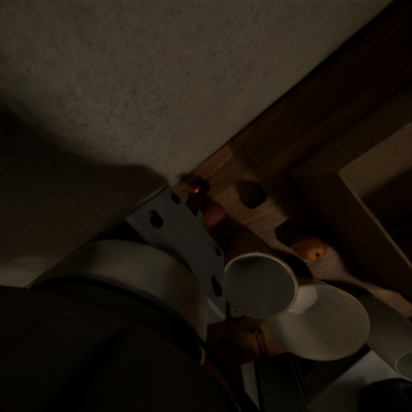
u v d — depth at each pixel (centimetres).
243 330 32.9
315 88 21.7
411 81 18.2
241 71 10.0
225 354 29.4
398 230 22.6
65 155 6.8
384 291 25.3
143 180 16.1
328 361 44.7
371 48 19.6
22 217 8.6
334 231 22.1
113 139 7.9
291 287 17.9
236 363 28.7
